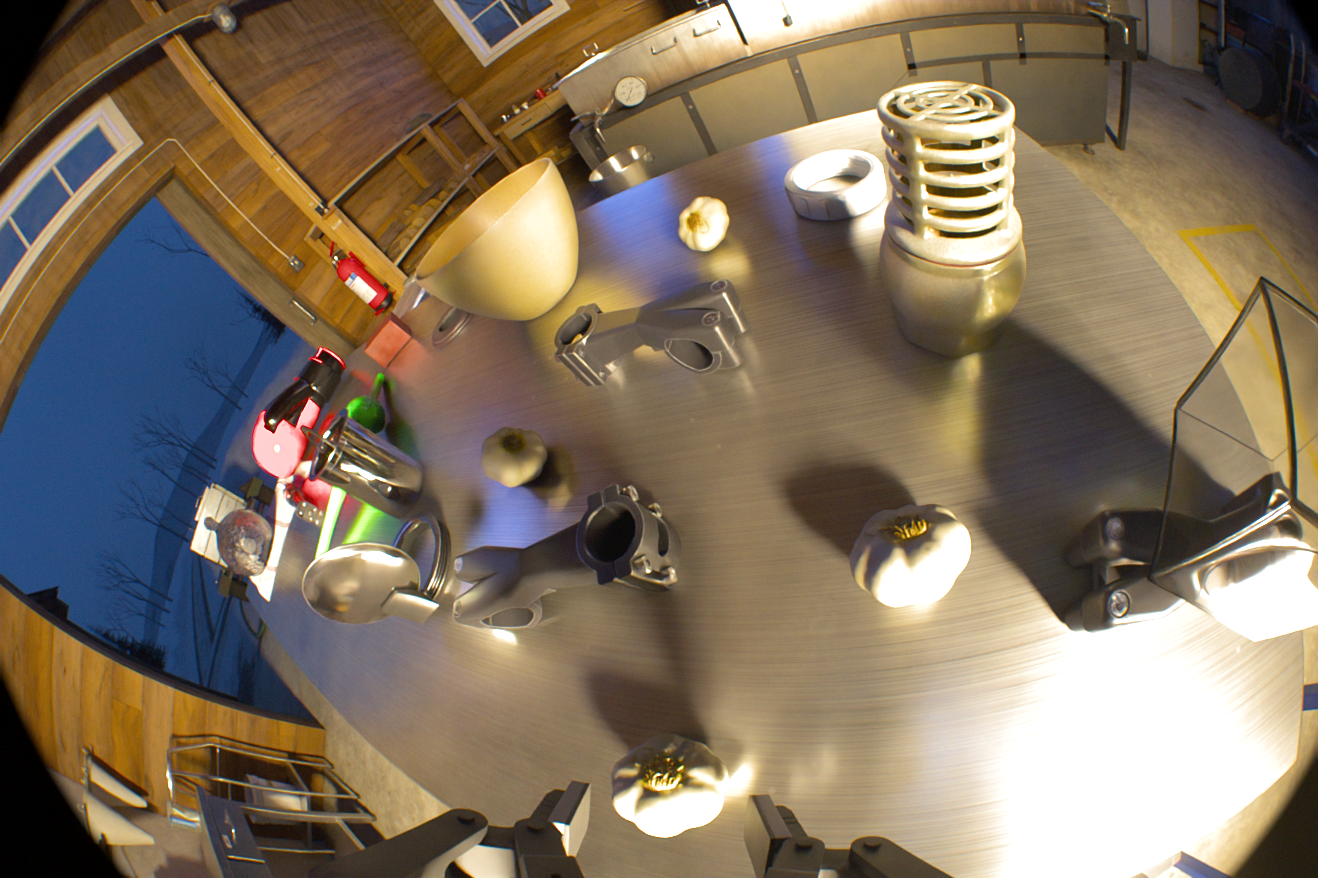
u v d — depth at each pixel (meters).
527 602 0.202
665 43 1.206
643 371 0.297
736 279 0.309
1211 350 0.101
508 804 0.154
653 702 0.168
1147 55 1.178
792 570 0.179
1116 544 0.084
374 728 0.217
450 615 0.252
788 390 0.235
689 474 0.234
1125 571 0.096
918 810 0.092
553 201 0.330
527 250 0.326
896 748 0.113
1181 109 0.833
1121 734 0.061
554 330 0.387
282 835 0.603
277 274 1.653
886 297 0.237
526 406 0.340
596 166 1.646
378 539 0.348
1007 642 0.116
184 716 0.537
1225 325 0.519
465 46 2.634
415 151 2.659
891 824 0.093
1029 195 0.222
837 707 0.135
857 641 0.148
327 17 1.550
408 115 2.556
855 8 0.984
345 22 1.732
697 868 0.107
